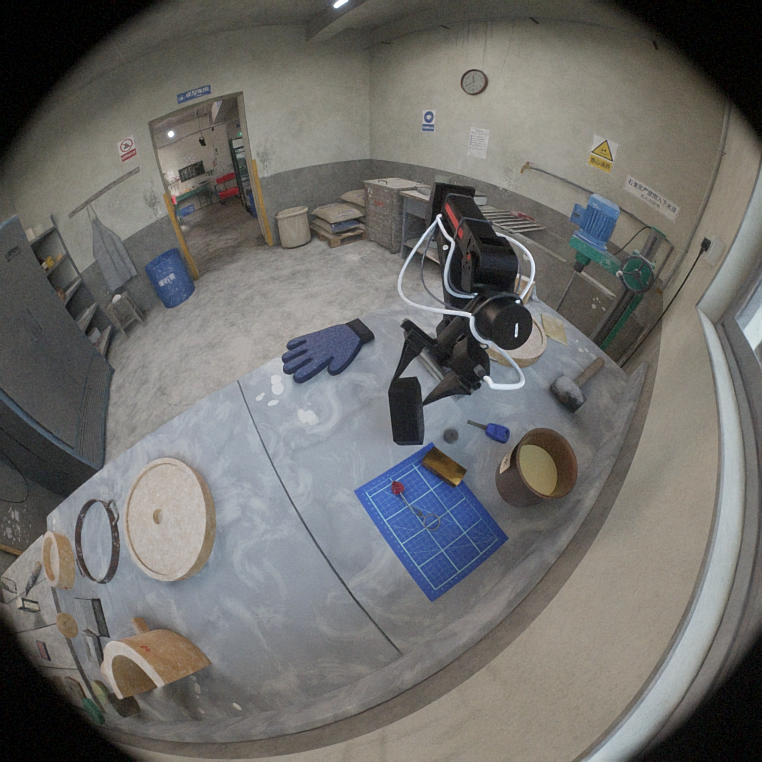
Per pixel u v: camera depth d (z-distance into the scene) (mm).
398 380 420
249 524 379
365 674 232
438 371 551
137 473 399
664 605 58
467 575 338
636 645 50
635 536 161
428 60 1023
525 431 499
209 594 286
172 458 399
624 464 316
